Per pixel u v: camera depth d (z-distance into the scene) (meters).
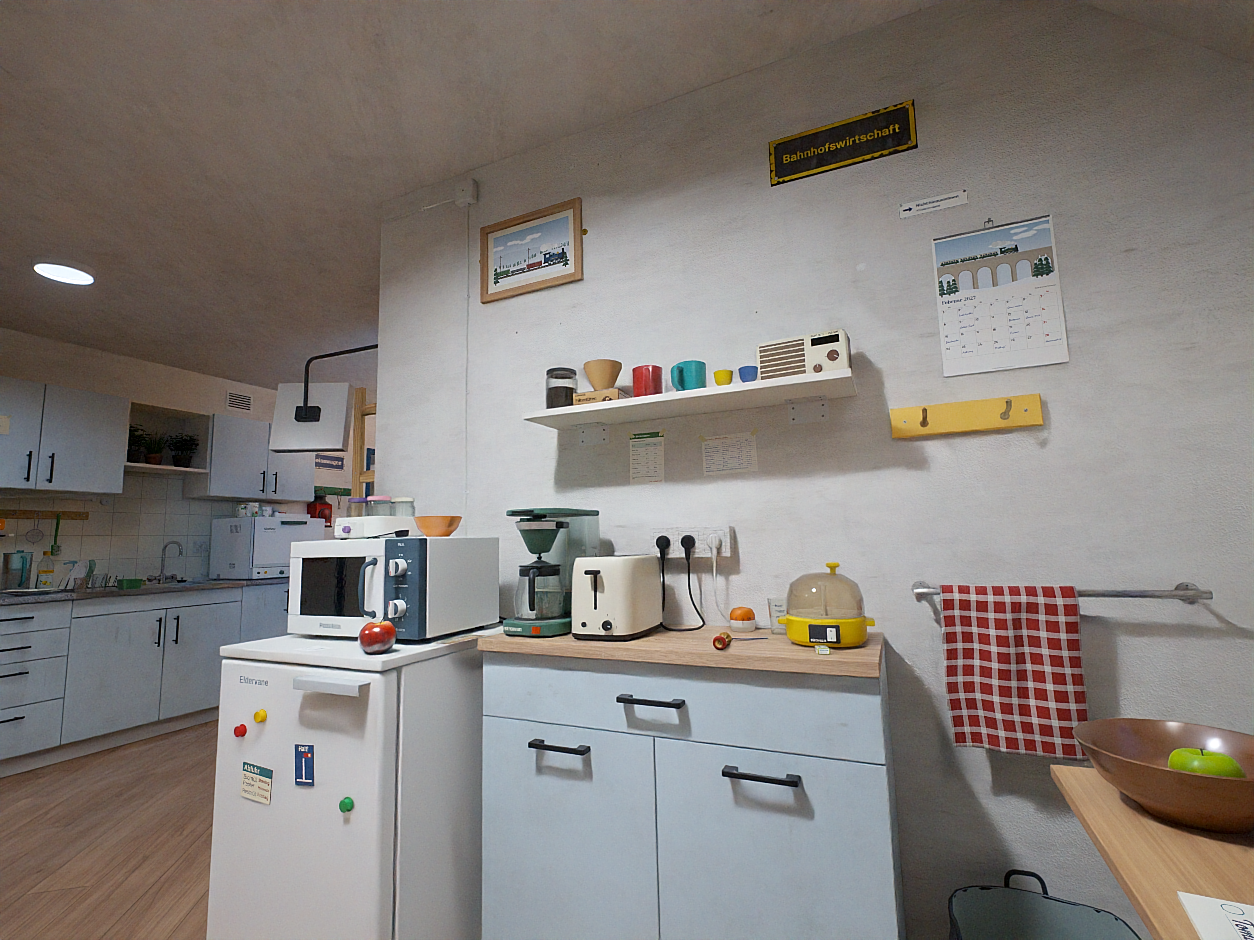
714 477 1.583
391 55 1.576
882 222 1.465
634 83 1.693
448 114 1.796
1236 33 1.165
